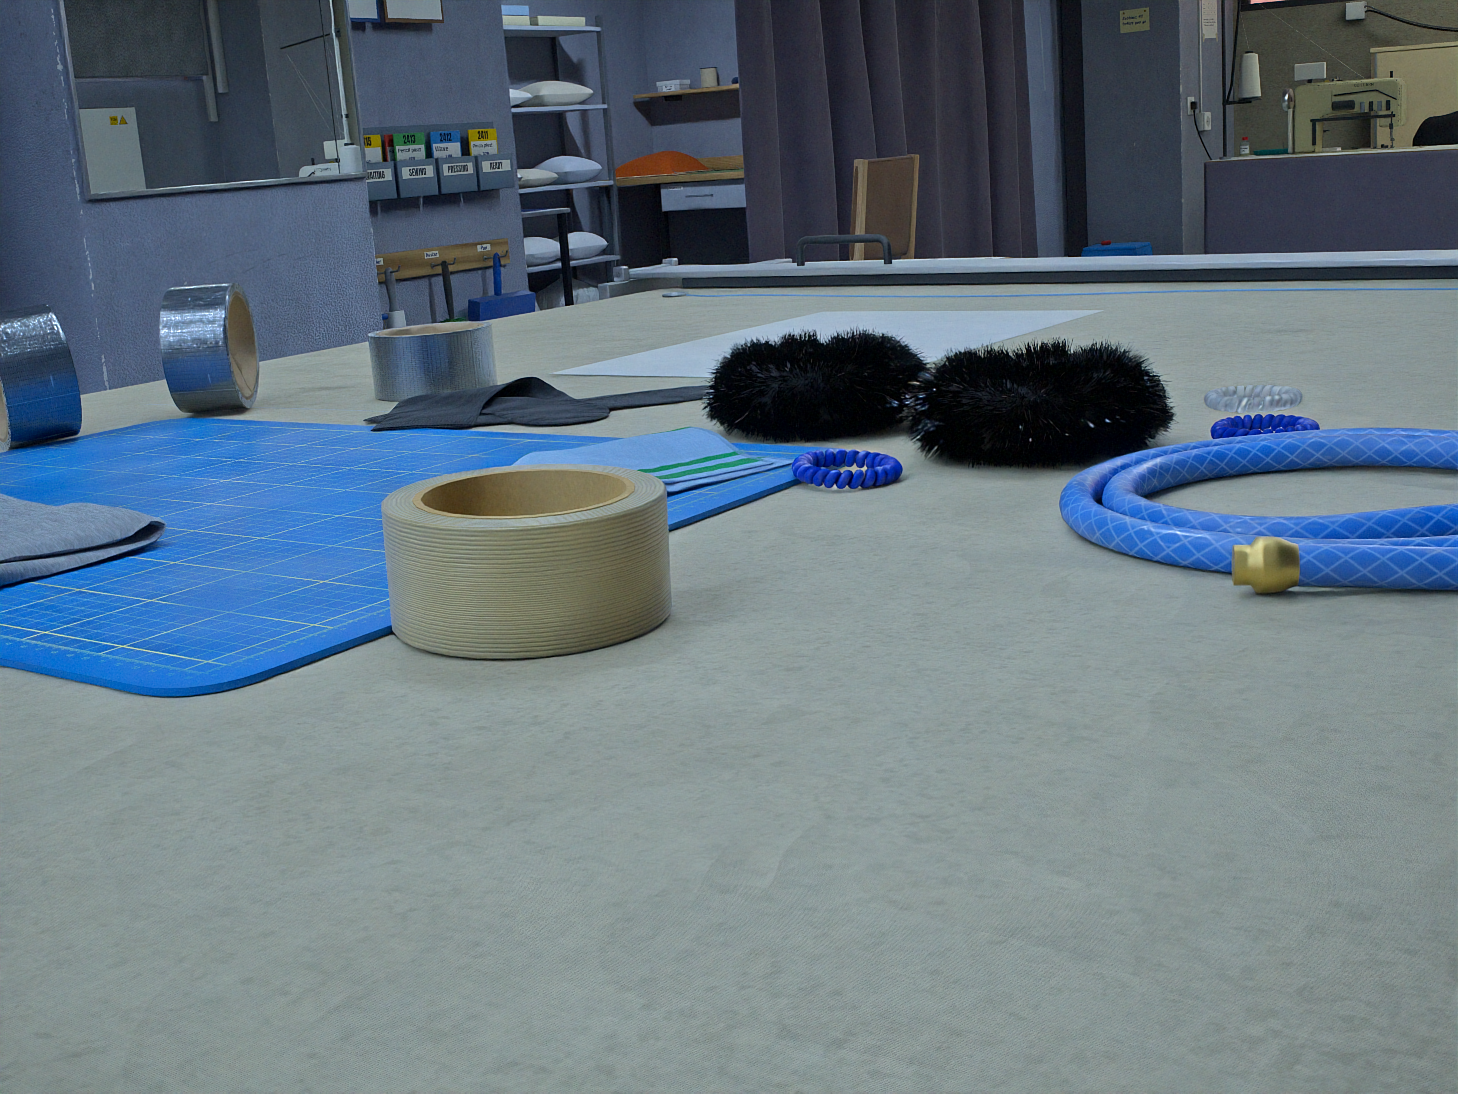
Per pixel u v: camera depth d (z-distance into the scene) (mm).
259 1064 336
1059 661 551
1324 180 7062
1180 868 393
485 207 5104
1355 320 1344
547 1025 343
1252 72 7181
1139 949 356
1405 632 555
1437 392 997
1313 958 347
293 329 3451
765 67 6430
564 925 387
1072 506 714
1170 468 783
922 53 7403
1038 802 437
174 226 3200
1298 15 8499
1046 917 374
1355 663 528
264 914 404
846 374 971
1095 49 8373
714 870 411
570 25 8876
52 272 3125
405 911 401
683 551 740
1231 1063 311
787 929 377
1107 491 737
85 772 512
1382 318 1344
